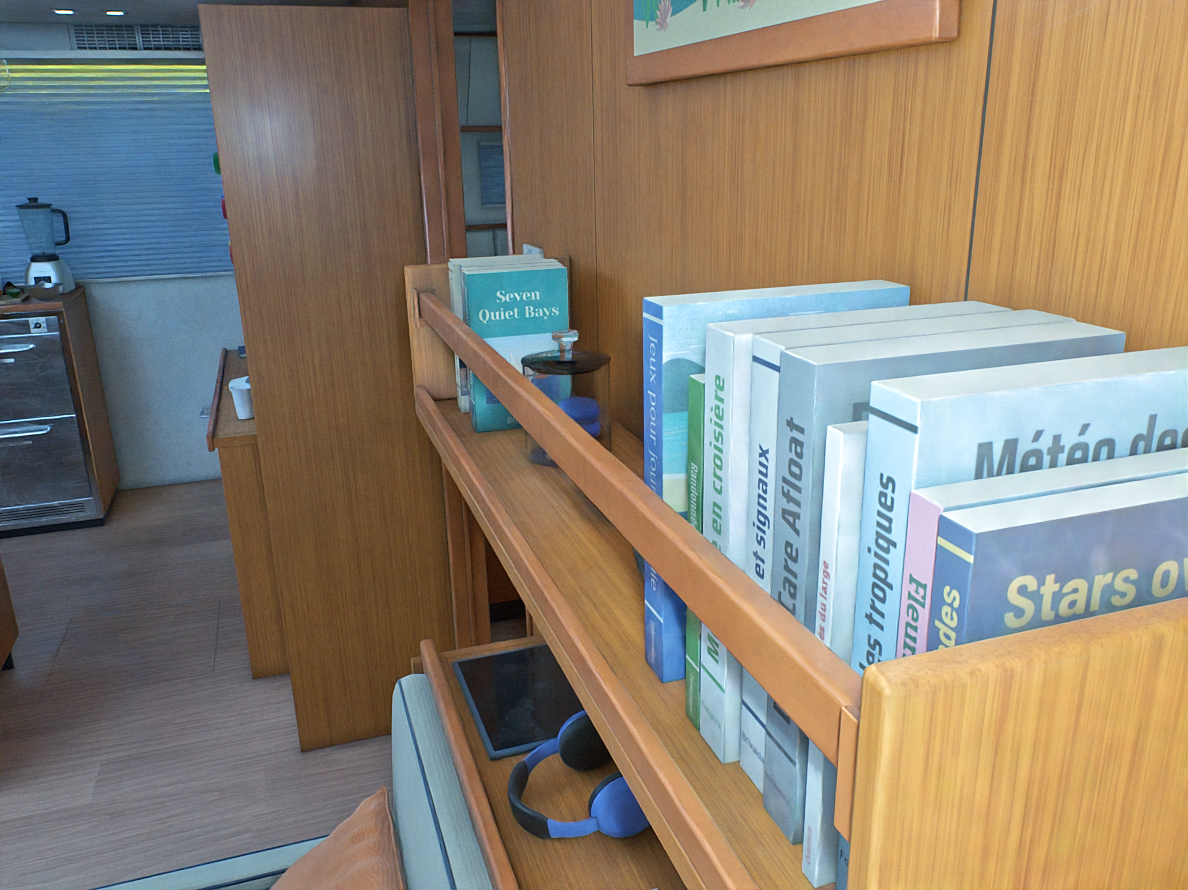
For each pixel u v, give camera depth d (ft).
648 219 3.132
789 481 1.339
